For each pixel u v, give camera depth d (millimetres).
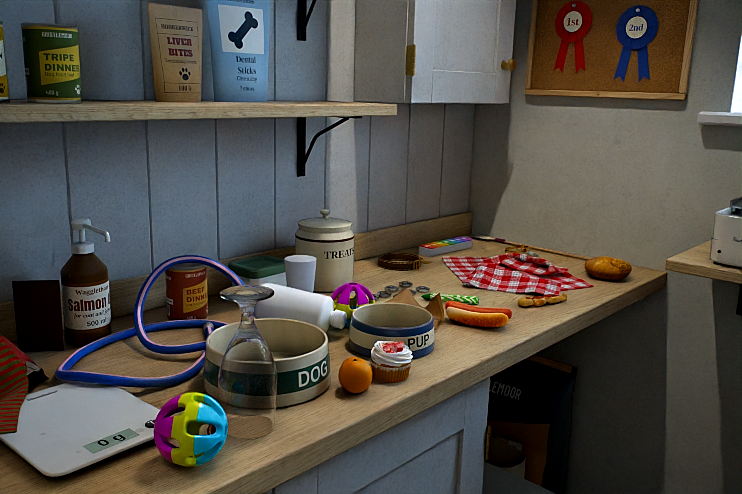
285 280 1436
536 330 1300
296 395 967
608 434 1937
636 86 1734
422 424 1106
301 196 1614
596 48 1788
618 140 1795
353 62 1663
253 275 1365
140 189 1308
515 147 2001
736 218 1375
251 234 1524
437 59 1623
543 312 1407
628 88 1748
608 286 1609
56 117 964
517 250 1943
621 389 1891
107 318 1177
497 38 1778
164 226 1360
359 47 1645
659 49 1684
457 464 1224
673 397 1798
